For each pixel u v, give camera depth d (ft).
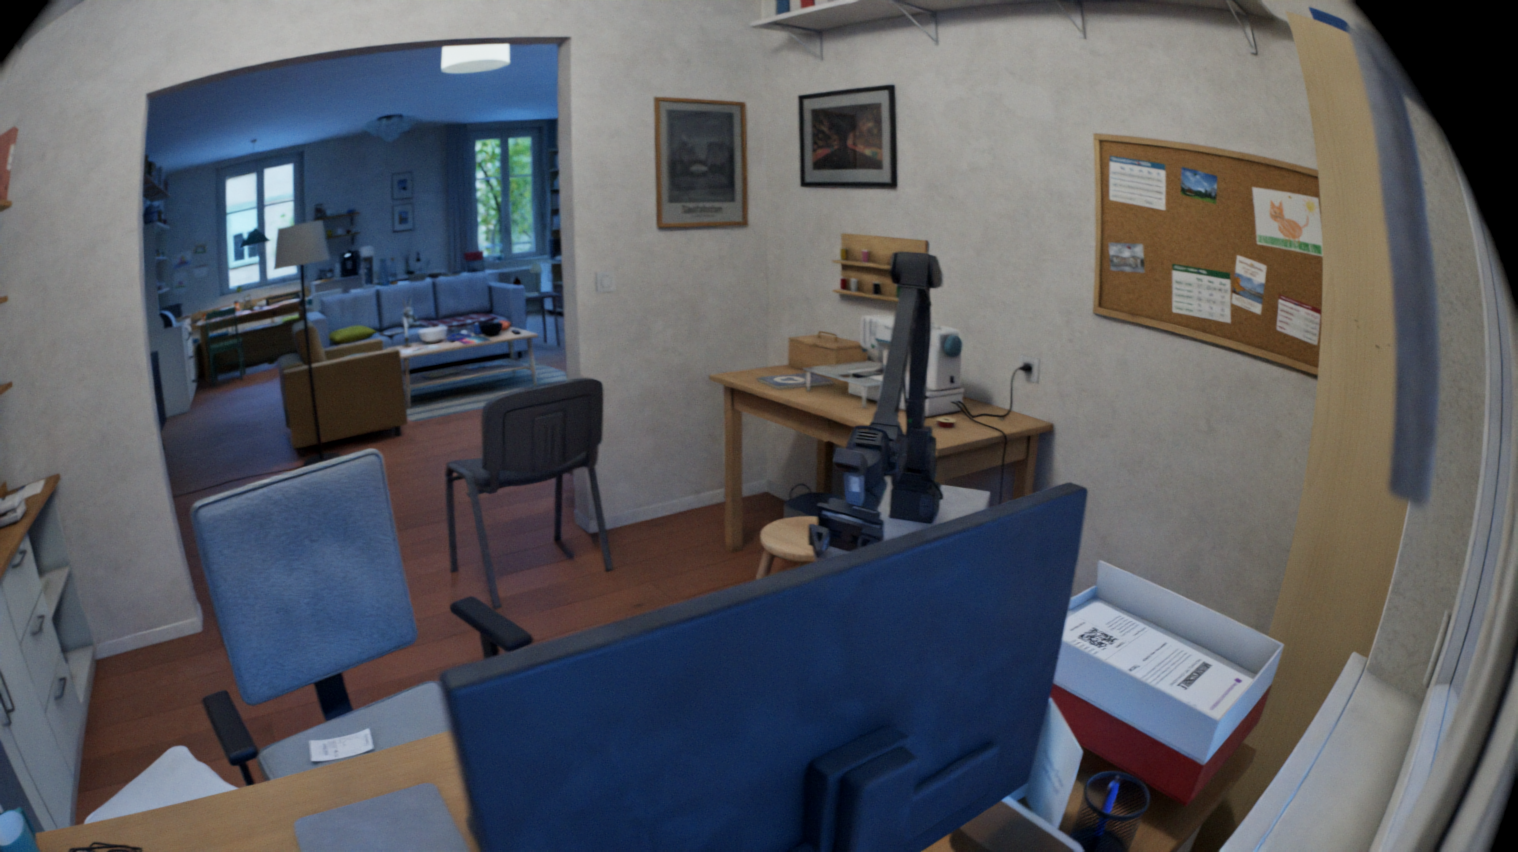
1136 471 7.577
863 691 1.858
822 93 9.912
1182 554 7.256
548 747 1.435
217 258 29.038
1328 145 2.842
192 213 27.236
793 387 9.714
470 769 1.362
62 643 7.858
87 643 8.104
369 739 4.861
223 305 29.669
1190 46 5.278
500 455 9.183
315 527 4.836
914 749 2.065
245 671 4.610
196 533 4.263
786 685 1.709
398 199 32.408
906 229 9.527
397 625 5.371
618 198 10.512
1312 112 2.834
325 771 3.225
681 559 11.145
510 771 1.407
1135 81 6.064
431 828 2.926
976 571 1.949
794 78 10.372
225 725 3.843
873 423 4.430
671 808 1.653
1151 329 6.982
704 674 1.575
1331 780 1.552
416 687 5.559
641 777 1.578
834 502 4.146
